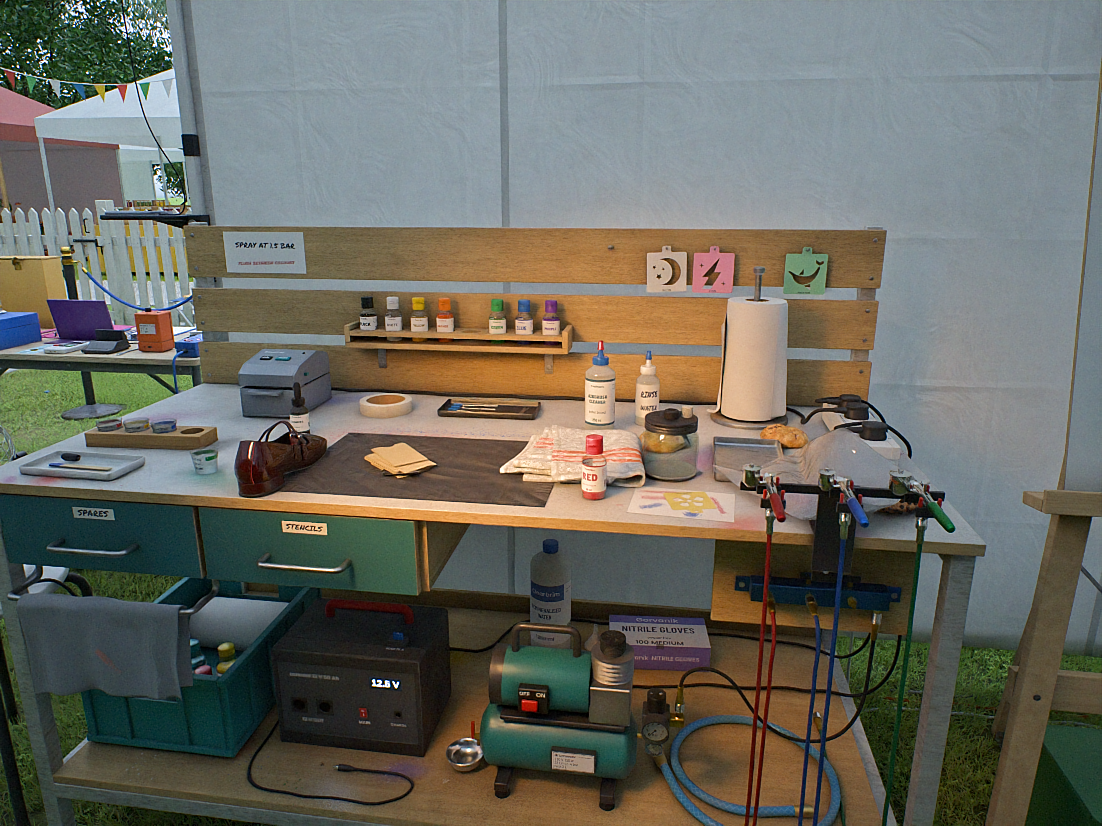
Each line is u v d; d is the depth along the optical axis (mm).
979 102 1610
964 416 1784
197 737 1405
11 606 1279
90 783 1359
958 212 1672
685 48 1669
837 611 988
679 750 1427
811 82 1648
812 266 1529
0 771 1648
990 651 2081
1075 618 1870
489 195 1817
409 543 1123
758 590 1167
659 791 1329
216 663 1668
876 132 1655
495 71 1741
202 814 1337
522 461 1220
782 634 1801
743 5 1630
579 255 1610
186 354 2204
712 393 1645
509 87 1745
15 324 2359
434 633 1451
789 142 1686
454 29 1731
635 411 1498
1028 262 1677
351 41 1772
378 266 1683
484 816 1276
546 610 1674
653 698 1225
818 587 1155
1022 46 1572
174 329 2642
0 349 2311
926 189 1670
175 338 2498
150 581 2460
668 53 1676
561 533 2020
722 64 1666
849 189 1693
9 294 2668
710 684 1608
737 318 1447
